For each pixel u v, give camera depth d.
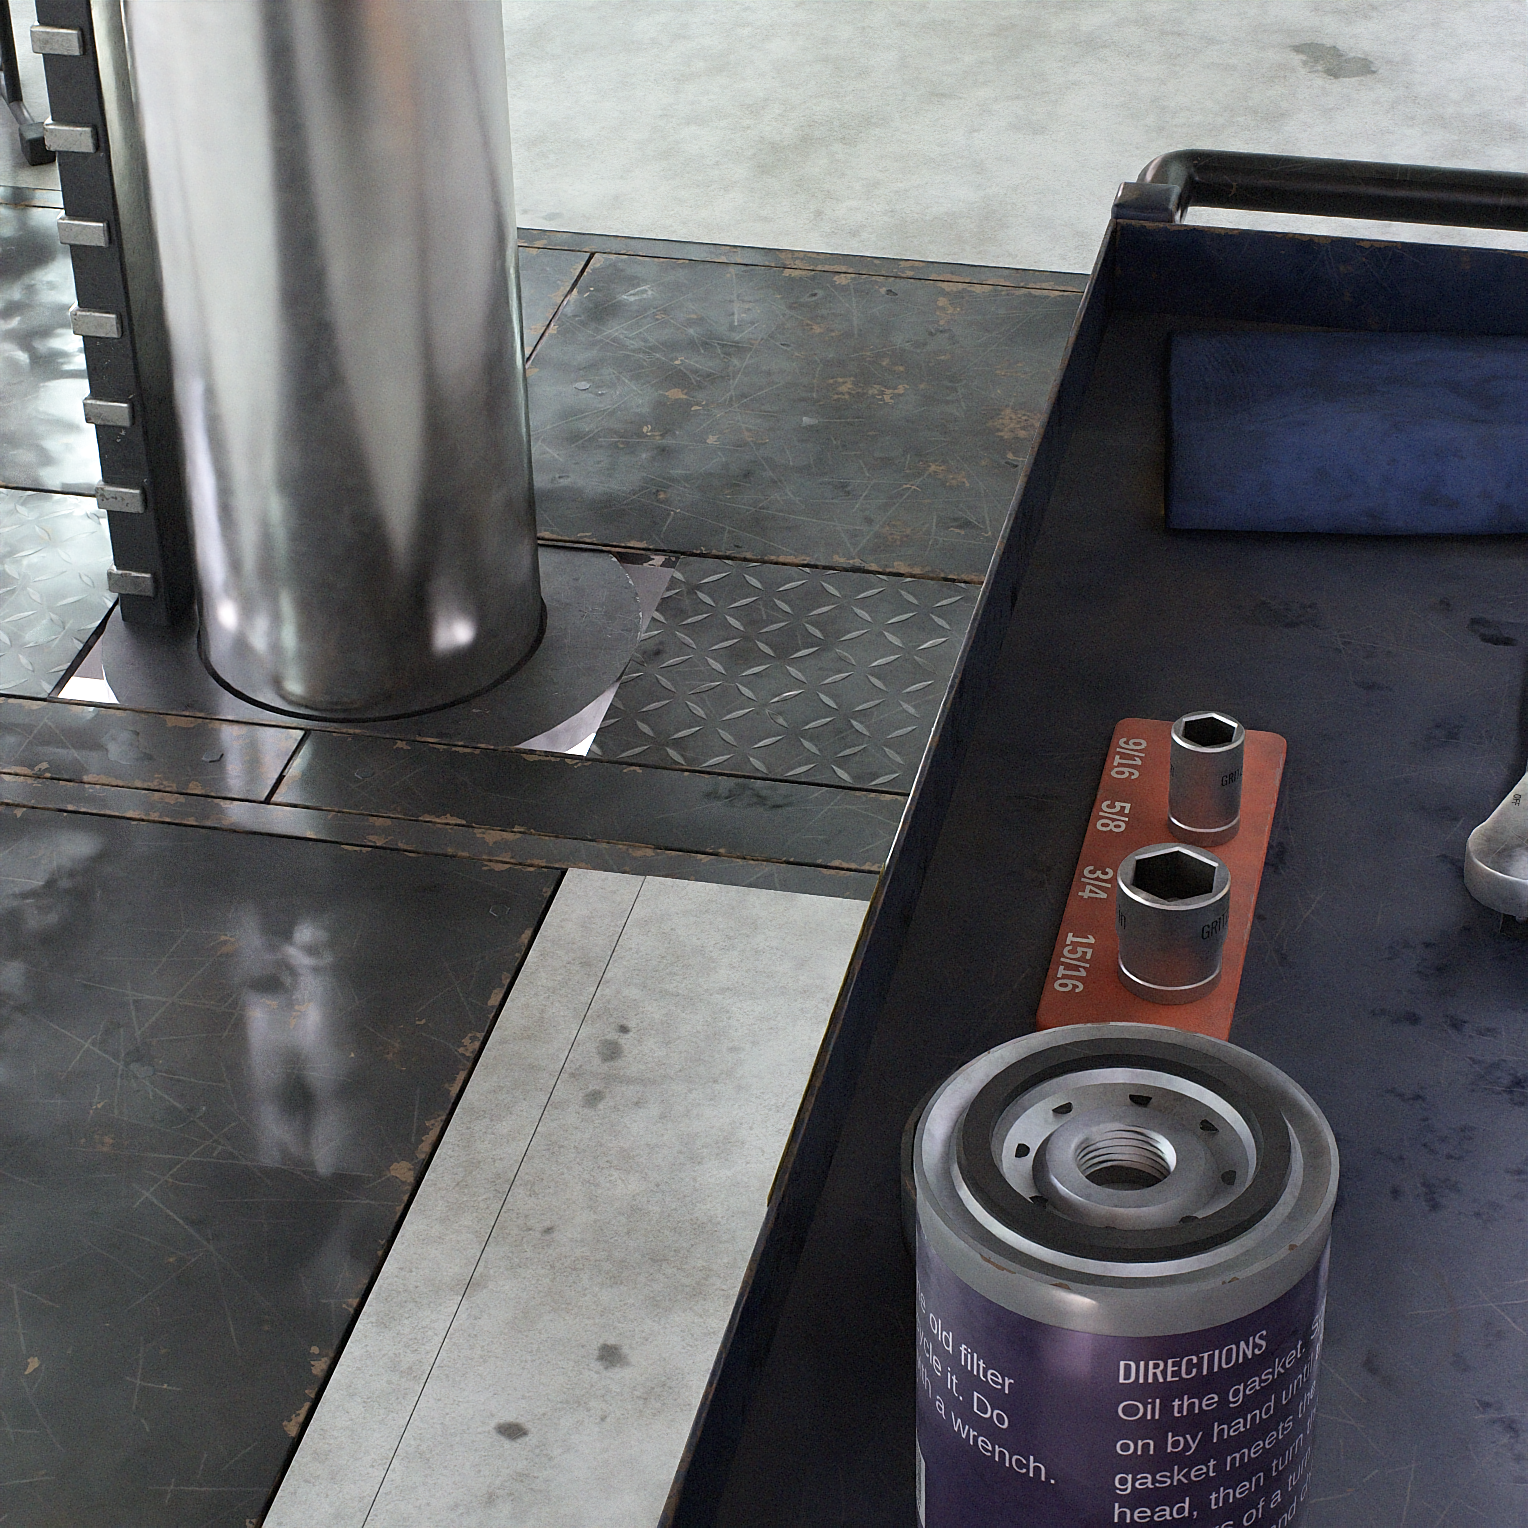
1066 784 1.245
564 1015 2.530
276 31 2.531
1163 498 1.401
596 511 3.094
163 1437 2.201
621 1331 2.268
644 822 2.718
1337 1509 0.967
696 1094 2.456
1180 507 1.374
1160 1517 0.830
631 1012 2.530
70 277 3.478
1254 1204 0.810
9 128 3.758
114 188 2.753
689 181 3.619
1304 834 1.218
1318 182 1.564
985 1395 0.826
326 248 2.623
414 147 2.605
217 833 2.718
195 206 2.634
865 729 2.814
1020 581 1.347
